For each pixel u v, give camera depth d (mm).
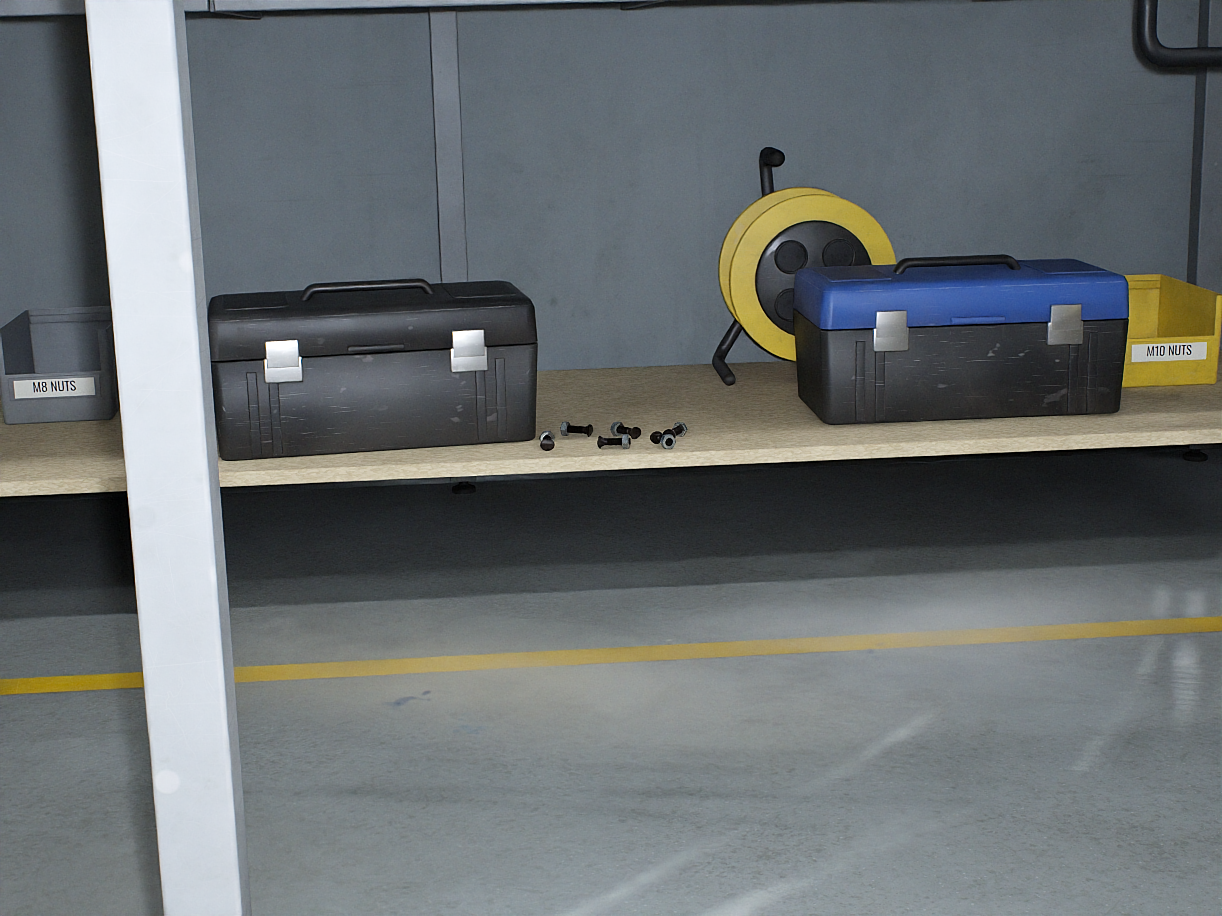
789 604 2155
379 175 2692
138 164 841
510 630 2086
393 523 2570
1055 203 2788
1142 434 2205
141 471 873
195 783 910
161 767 907
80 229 2672
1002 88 2742
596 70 2685
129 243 849
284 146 2671
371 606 2189
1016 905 1398
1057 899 1406
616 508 2621
